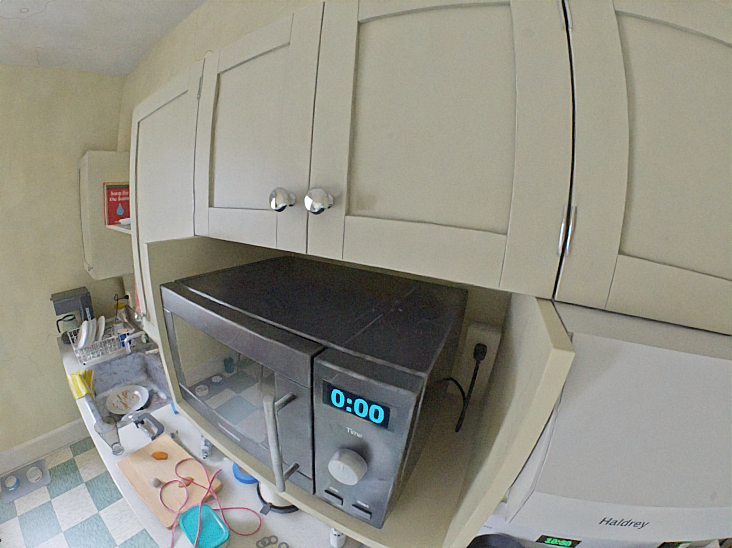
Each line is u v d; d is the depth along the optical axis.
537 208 0.232
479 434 0.411
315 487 0.340
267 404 0.261
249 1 0.717
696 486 0.072
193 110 0.467
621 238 0.198
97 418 0.830
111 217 1.196
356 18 0.275
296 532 0.605
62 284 1.333
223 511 0.629
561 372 0.149
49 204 1.174
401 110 0.286
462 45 0.235
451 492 0.358
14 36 0.470
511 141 0.237
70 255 1.368
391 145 0.301
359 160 0.324
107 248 1.298
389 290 0.501
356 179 0.331
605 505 0.108
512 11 0.191
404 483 0.335
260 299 0.416
